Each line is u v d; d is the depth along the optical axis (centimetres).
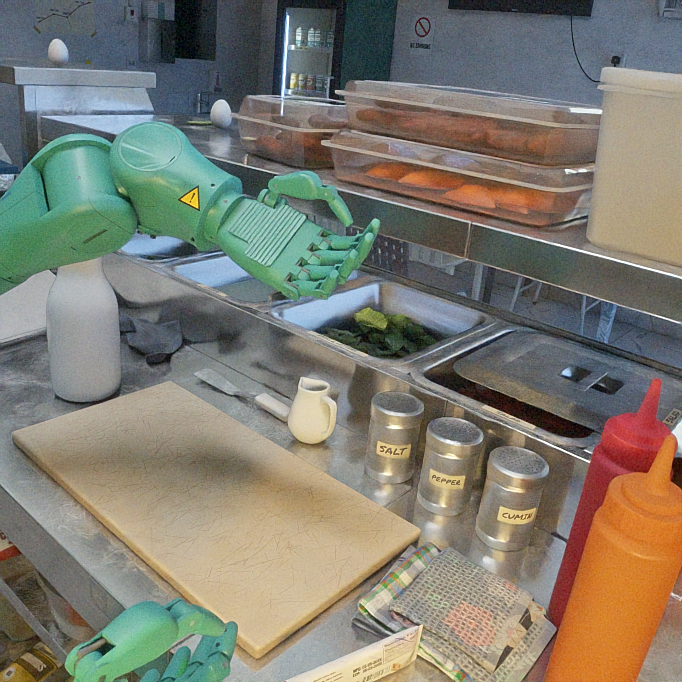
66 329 92.5
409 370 92.9
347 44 439.5
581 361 99.5
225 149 110.9
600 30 386.1
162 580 67.2
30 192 62.9
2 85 419.8
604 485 58.8
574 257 69.1
